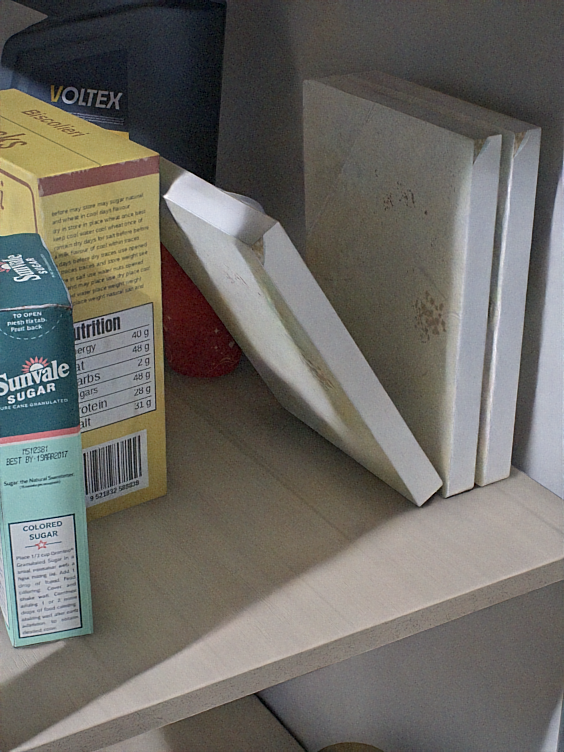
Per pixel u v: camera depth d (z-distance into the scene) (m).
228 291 0.767
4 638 0.674
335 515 0.780
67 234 0.696
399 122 0.753
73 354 0.610
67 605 0.663
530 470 0.829
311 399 0.805
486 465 0.801
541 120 0.754
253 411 0.892
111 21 0.918
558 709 0.856
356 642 0.687
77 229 0.698
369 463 0.809
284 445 0.852
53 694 0.637
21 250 0.650
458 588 0.717
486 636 0.907
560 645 0.840
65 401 0.618
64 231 0.694
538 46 0.743
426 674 0.983
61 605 0.662
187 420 0.880
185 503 0.789
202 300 0.903
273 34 0.975
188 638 0.676
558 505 0.793
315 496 0.798
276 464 0.831
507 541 0.758
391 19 0.852
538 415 0.811
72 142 0.726
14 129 0.747
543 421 0.808
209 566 0.732
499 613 0.888
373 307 0.814
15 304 0.596
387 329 0.807
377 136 0.772
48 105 0.791
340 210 0.820
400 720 1.029
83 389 0.735
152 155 0.709
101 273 0.716
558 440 0.800
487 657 0.911
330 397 0.760
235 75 1.035
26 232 0.701
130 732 0.632
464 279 0.738
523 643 0.873
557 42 0.730
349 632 0.683
